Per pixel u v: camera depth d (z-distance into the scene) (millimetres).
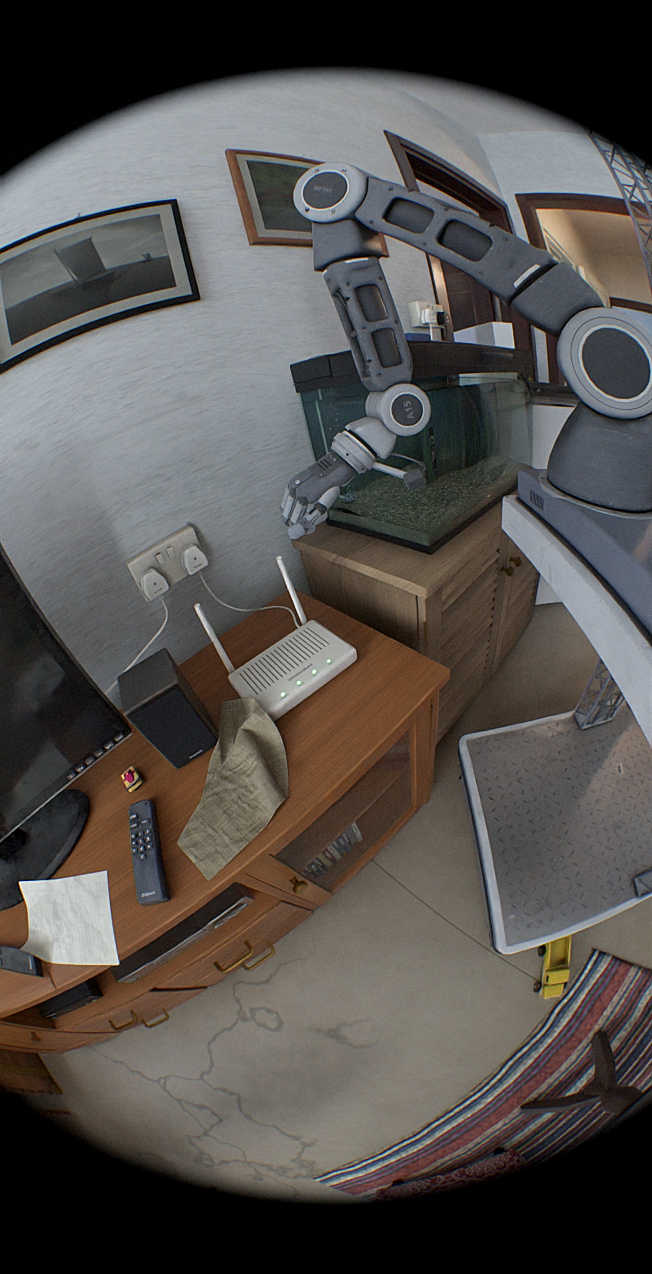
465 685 969
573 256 1131
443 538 657
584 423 236
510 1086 227
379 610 743
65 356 338
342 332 663
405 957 633
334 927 730
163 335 434
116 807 449
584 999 370
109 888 344
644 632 199
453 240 179
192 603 731
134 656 676
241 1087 330
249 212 338
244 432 644
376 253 247
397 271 644
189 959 433
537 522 344
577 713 843
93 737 417
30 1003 160
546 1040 316
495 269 182
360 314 296
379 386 360
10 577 275
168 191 214
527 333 1216
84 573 540
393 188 140
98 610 586
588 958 463
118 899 332
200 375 524
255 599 845
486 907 628
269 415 662
